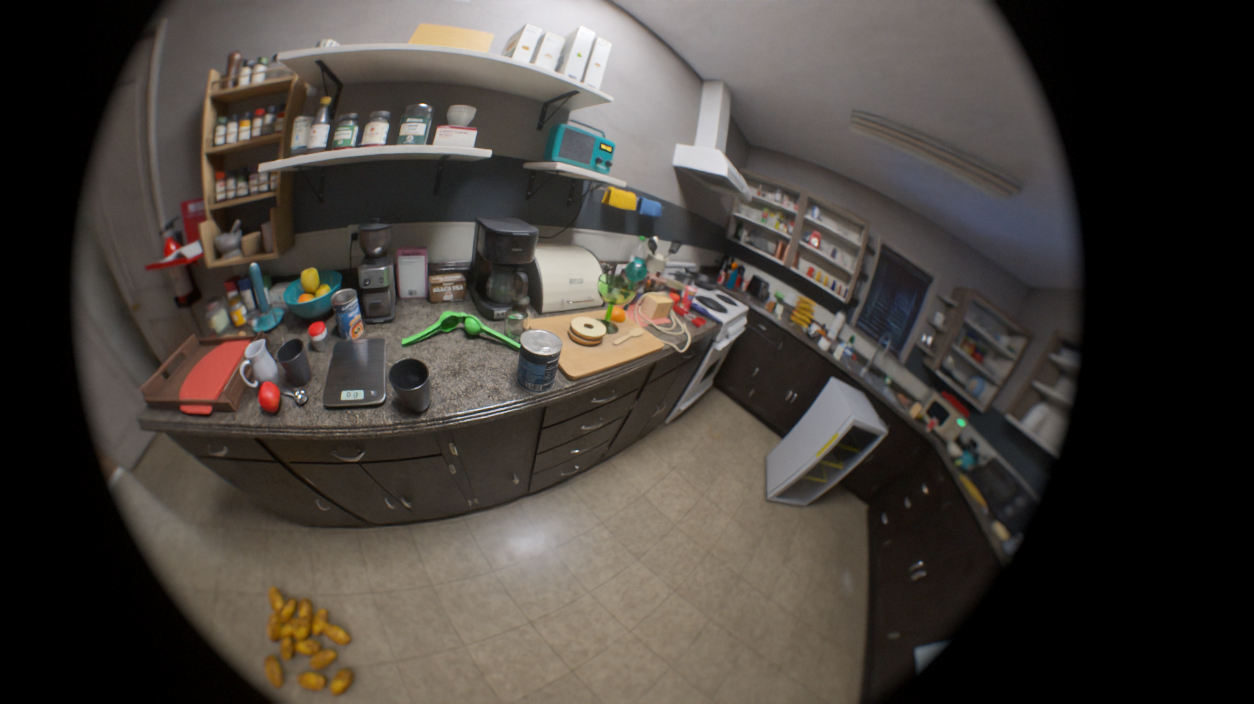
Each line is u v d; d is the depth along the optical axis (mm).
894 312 692
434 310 687
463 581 351
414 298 712
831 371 1008
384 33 234
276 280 345
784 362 1402
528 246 687
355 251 588
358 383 323
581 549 655
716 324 1082
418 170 632
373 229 452
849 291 1041
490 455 538
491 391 477
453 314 597
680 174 1391
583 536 730
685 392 1363
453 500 557
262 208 224
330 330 414
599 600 376
